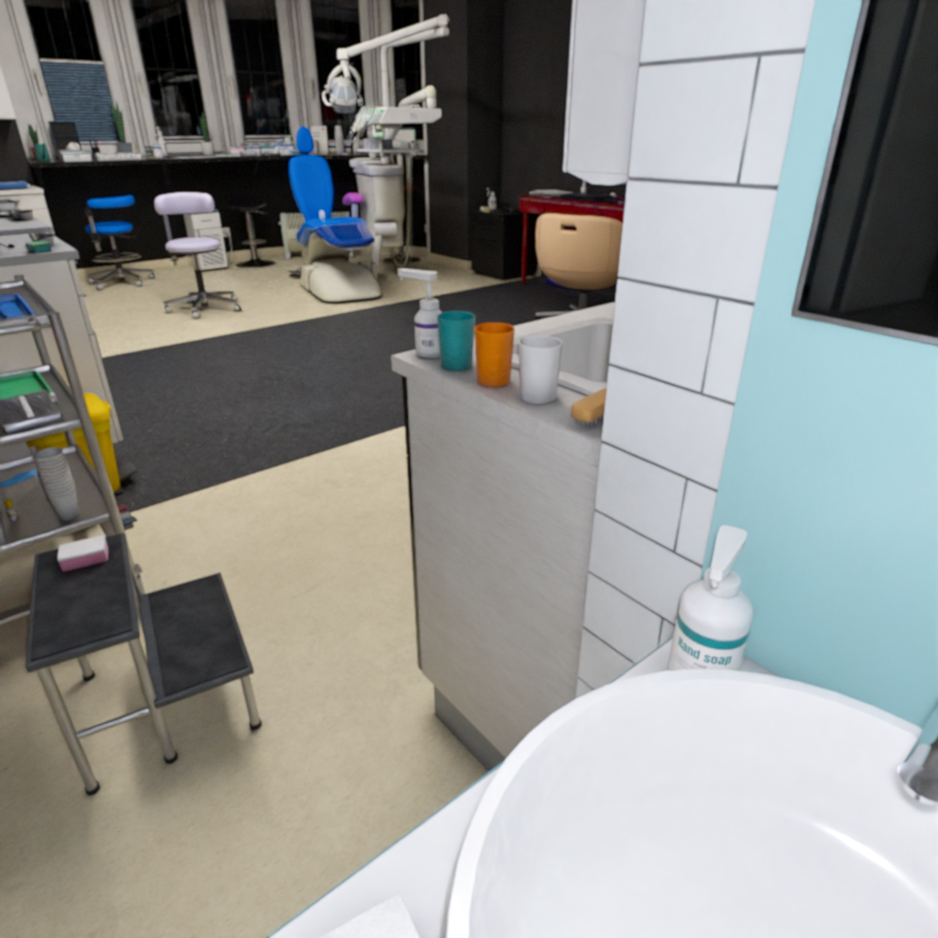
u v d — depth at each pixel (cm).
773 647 68.6
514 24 547.4
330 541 218.3
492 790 42.1
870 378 53.4
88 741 147.4
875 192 48.1
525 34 541.5
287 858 123.5
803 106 51.4
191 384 353.7
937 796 35.3
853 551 58.8
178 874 120.9
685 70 58.3
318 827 128.9
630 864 49.0
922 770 35.3
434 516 125.3
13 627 181.3
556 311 490.0
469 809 55.9
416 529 132.8
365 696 158.6
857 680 62.2
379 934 44.5
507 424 99.0
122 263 617.7
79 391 157.6
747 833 50.9
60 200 570.0
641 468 76.1
